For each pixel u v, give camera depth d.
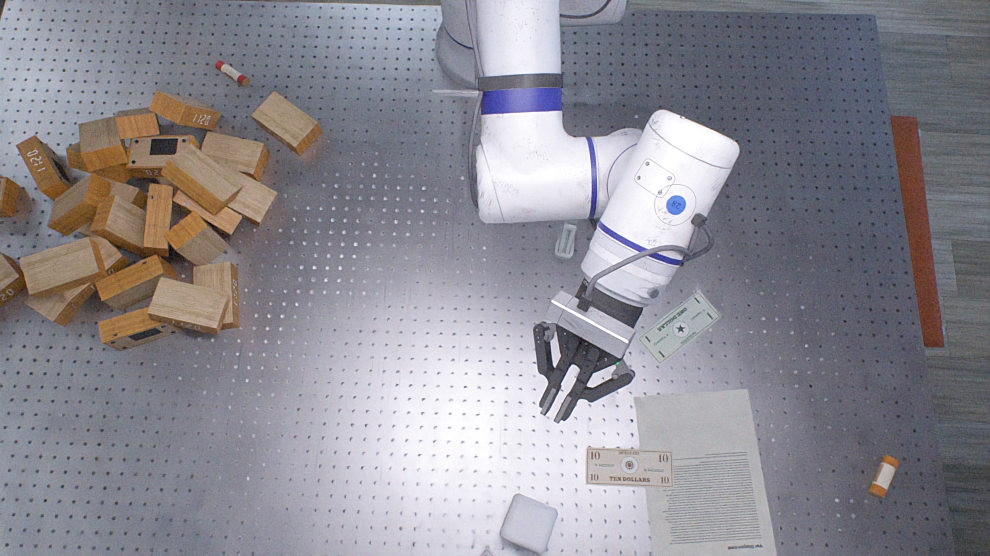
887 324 1.400
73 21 1.629
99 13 1.635
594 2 1.337
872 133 1.528
